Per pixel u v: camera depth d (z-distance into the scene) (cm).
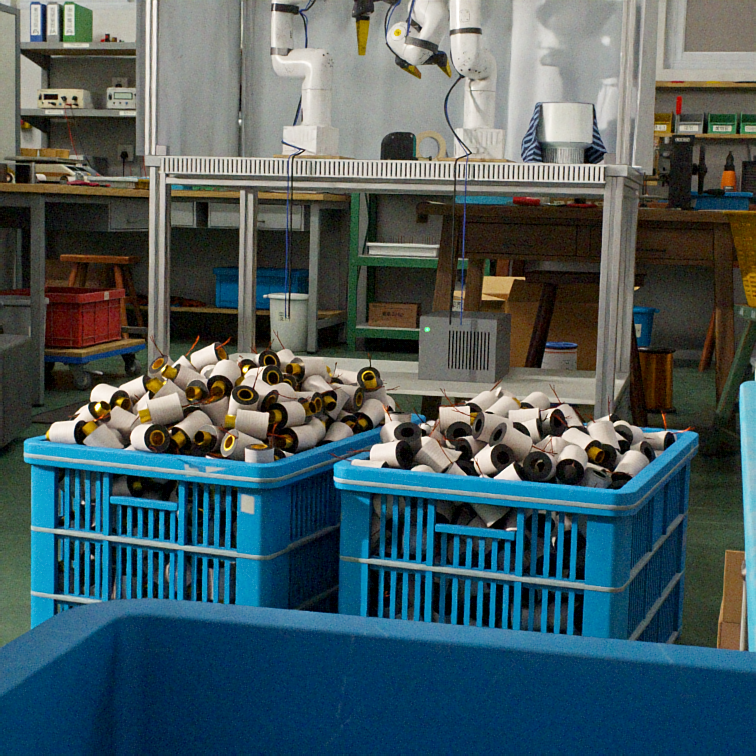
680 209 447.3
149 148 386.5
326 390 224.7
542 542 195.3
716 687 31.9
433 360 405.6
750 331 423.4
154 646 34.7
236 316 788.9
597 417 367.4
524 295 563.8
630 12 354.8
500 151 369.3
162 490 218.9
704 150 455.6
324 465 211.8
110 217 550.5
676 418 515.3
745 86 694.7
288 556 207.0
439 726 33.4
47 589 213.9
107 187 540.3
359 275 771.4
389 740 33.7
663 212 443.7
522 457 202.6
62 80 792.8
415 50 375.9
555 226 455.0
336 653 33.7
